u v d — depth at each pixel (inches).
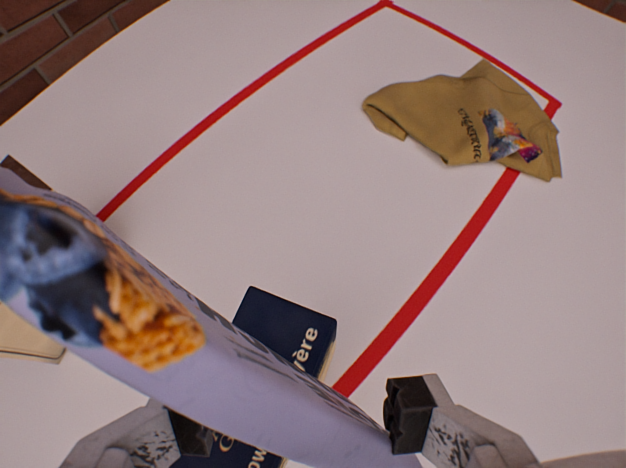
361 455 3.09
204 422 2.22
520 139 16.20
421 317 14.17
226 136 17.95
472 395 12.82
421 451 3.40
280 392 2.51
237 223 16.01
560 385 12.62
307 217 16.03
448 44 20.67
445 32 21.19
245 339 3.51
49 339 12.47
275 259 15.31
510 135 16.54
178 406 2.10
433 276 14.81
